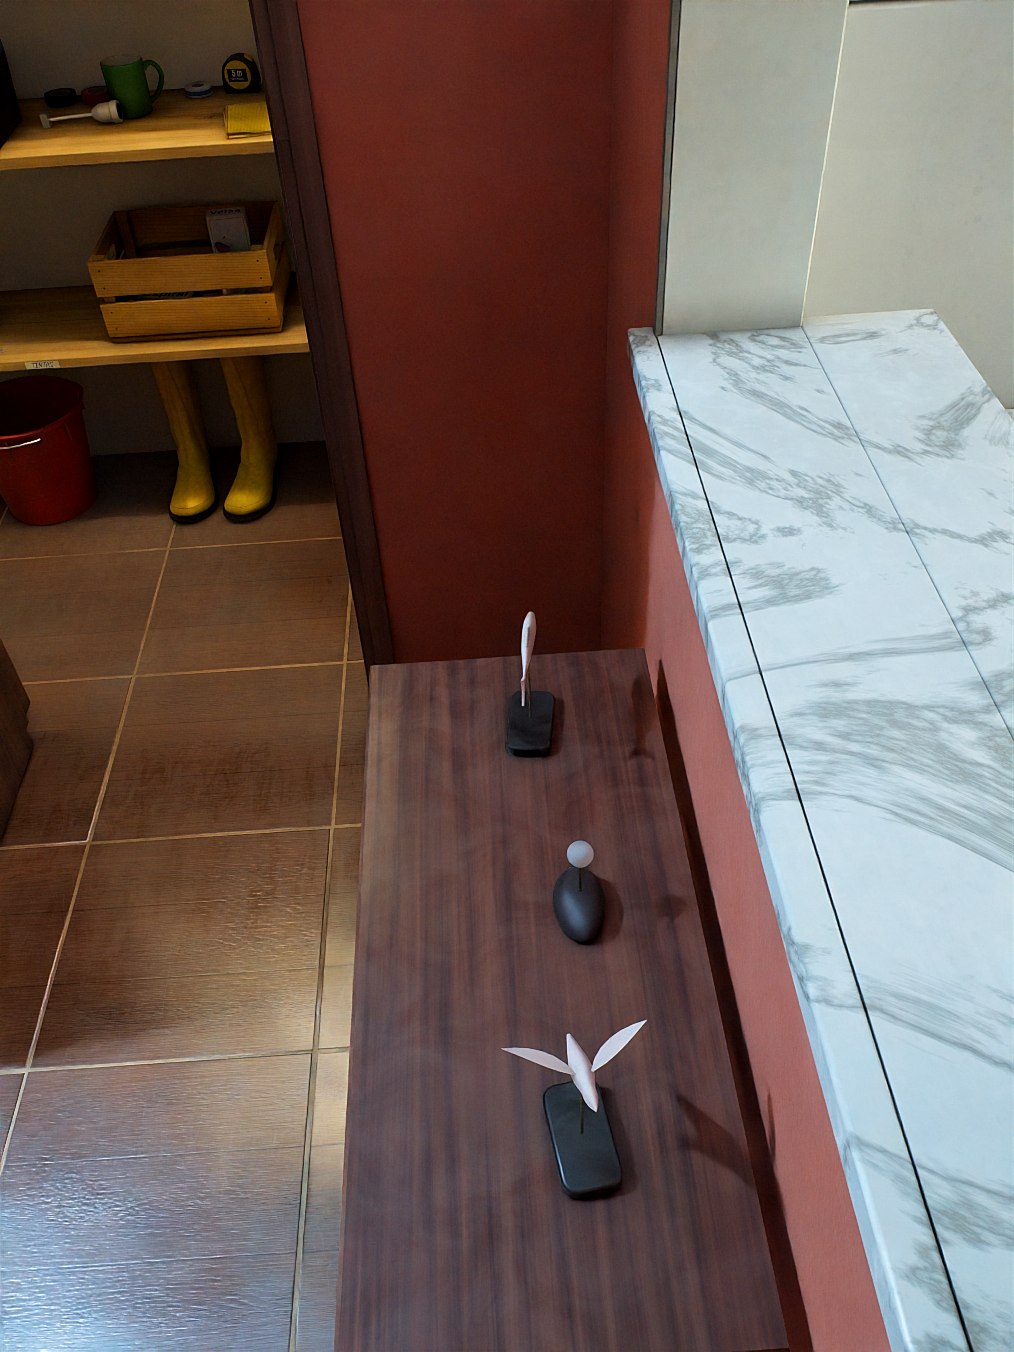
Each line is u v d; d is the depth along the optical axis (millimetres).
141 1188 1568
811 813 729
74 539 2681
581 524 1894
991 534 929
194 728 2208
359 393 1709
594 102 1442
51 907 1917
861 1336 686
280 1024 1739
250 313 2371
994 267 1358
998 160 1271
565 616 2032
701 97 1040
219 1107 1647
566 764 1193
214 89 2338
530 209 1531
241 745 2169
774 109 1050
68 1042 1734
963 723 780
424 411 1735
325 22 1366
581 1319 811
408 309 1621
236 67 2271
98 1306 1461
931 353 1147
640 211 1266
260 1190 1558
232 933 1862
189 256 2283
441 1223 863
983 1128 578
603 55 1405
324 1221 1524
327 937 1848
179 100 2296
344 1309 823
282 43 1370
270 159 2461
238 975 1805
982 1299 521
